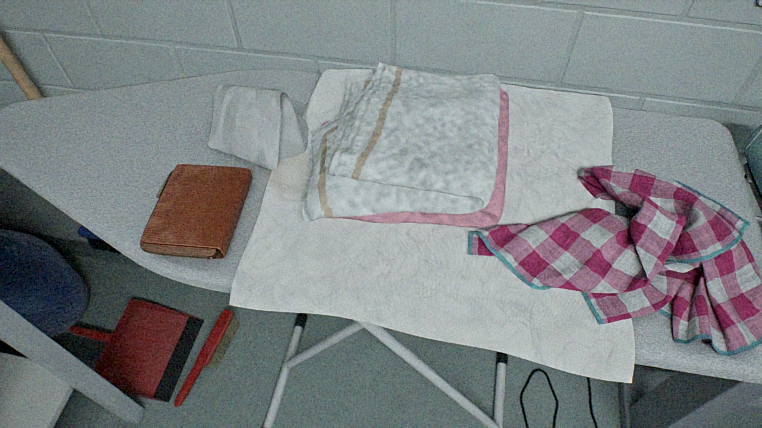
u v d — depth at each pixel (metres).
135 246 0.555
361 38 0.753
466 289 0.516
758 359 0.465
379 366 1.368
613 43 0.679
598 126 0.653
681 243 0.512
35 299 1.302
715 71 0.679
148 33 0.823
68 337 1.431
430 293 0.514
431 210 0.532
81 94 0.714
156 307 1.454
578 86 0.746
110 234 0.568
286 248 0.549
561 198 0.584
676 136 0.643
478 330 0.488
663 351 0.474
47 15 0.833
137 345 1.410
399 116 0.579
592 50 0.693
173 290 1.518
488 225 0.553
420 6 0.693
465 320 0.494
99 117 0.684
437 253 0.542
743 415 1.267
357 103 0.614
